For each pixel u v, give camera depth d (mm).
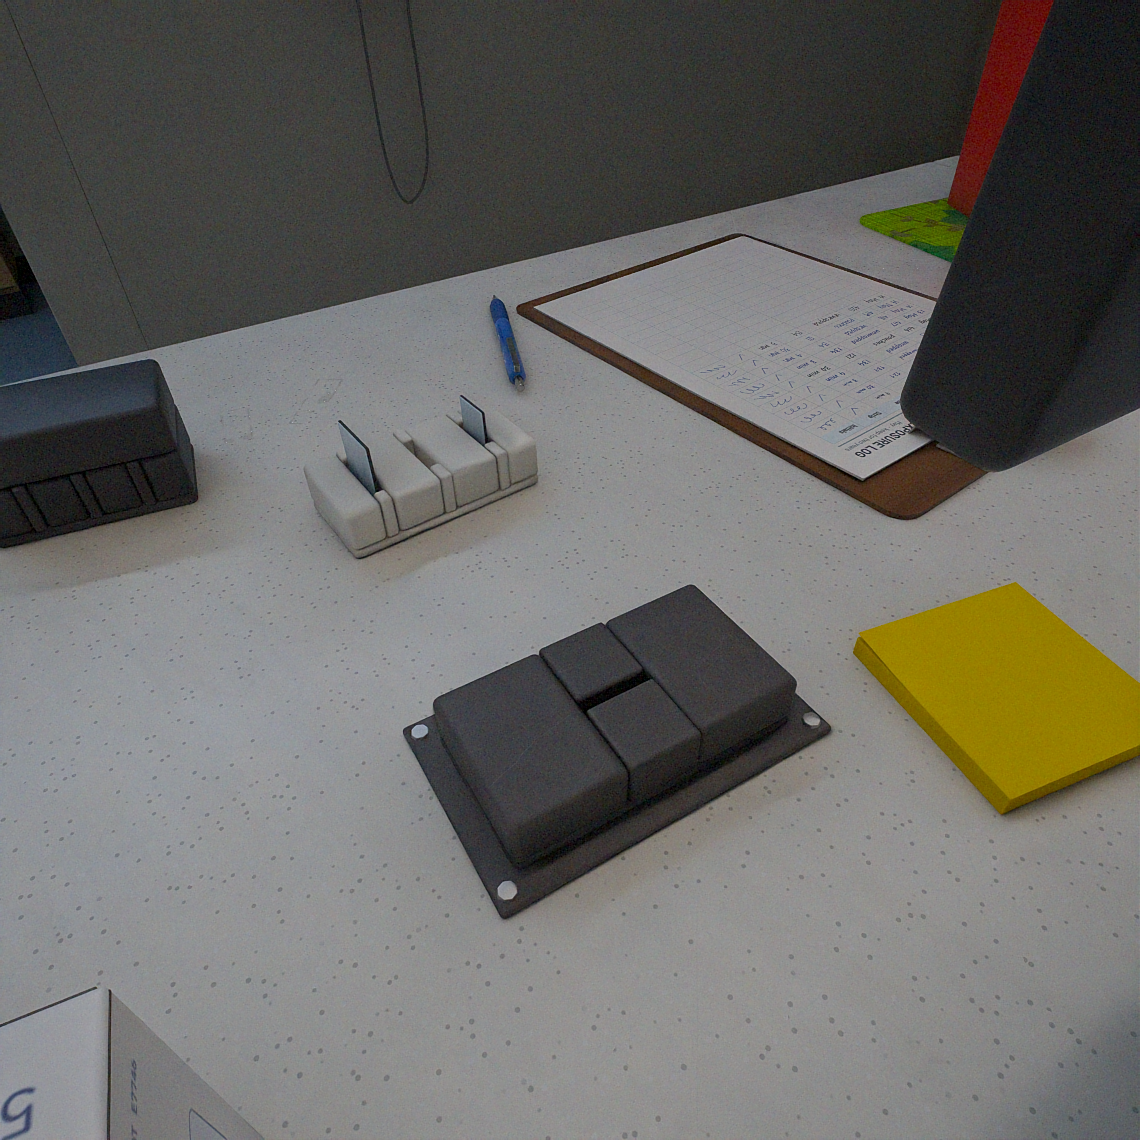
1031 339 85
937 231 640
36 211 1255
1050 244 79
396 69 1400
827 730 274
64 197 1263
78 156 1243
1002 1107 192
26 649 320
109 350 1419
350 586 342
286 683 302
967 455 97
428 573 347
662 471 401
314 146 1403
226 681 303
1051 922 225
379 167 1477
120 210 1311
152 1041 135
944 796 256
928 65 2003
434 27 1393
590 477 399
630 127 1687
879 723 279
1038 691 276
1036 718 267
